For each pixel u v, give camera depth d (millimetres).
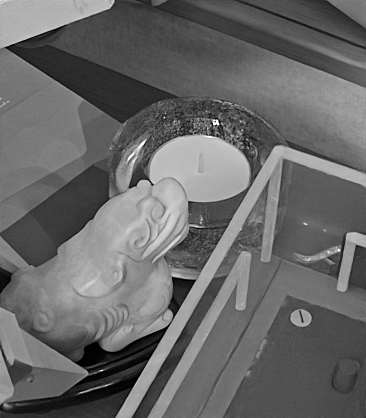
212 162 460
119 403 420
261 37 551
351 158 590
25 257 465
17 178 495
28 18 276
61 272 386
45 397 395
